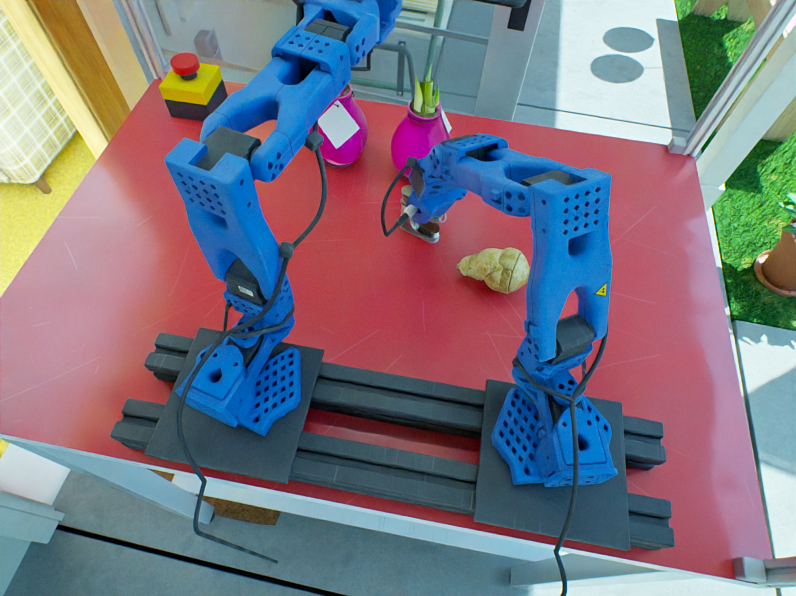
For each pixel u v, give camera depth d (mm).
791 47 1355
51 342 559
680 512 486
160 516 1272
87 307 584
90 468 730
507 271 564
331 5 397
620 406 492
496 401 491
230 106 341
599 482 420
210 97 737
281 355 491
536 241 346
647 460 478
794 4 559
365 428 520
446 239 654
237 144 321
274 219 663
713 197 1789
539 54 2381
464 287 616
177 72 706
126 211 662
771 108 1483
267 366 487
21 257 1676
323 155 691
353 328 581
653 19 2581
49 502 1277
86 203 668
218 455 456
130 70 1134
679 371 565
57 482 1302
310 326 581
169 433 465
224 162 305
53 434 506
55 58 1183
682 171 735
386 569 1226
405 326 585
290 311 457
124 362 550
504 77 887
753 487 500
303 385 494
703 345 584
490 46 848
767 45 600
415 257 637
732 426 533
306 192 690
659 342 584
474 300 606
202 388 414
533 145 754
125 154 718
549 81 2273
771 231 1831
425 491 451
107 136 1396
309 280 614
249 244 344
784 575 423
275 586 1199
